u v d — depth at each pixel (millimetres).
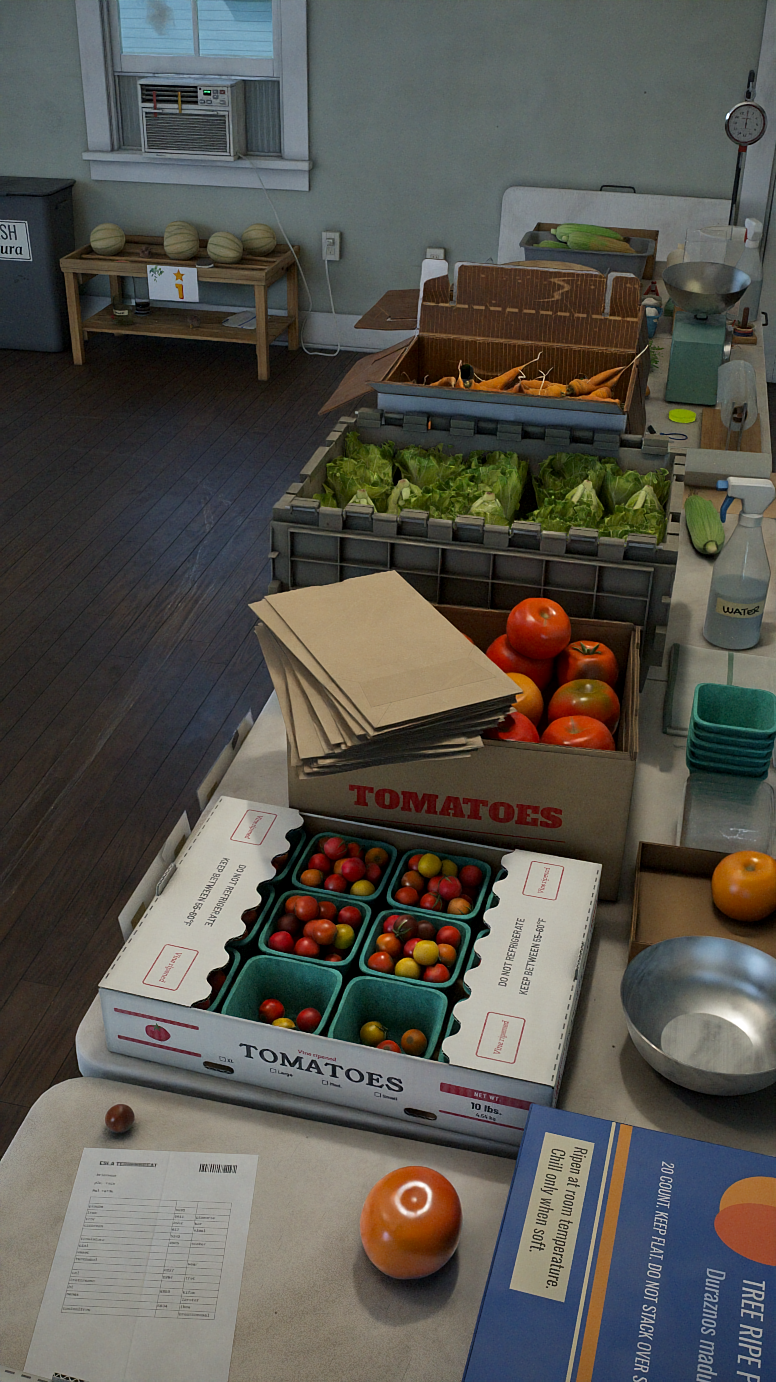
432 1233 1091
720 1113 1282
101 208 5784
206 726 3210
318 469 1924
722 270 3096
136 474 4581
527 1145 1144
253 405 5206
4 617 3675
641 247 3999
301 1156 1233
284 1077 1287
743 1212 1086
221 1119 1269
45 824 2867
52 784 2995
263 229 5525
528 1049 1231
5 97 5623
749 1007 1380
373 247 5601
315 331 5834
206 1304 1099
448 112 5250
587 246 3885
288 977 1362
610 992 1423
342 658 1481
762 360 3383
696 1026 1372
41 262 5555
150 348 5842
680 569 2319
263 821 1528
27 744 3133
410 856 1512
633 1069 1330
